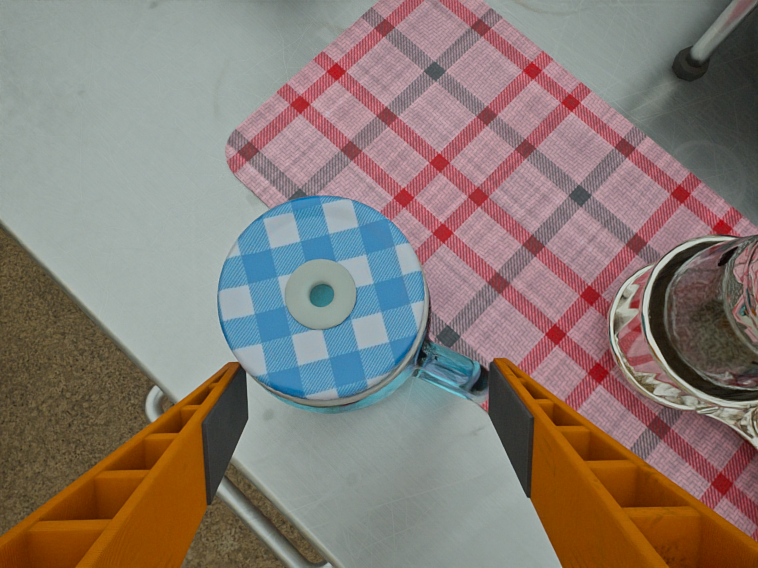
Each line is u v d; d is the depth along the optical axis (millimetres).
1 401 1089
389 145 246
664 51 262
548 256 238
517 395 142
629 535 83
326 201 146
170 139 245
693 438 225
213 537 1052
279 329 142
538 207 243
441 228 239
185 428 121
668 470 222
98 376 1104
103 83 250
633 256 240
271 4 261
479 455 222
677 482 221
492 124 250
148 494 96
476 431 224
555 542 114
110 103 248
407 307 142
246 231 145
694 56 250
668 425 226
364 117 249
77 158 242
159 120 247
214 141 246
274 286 144
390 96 251
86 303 230
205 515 1059
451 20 260
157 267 234
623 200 245
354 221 147
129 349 227
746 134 255
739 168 252
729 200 248
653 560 77
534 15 264
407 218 240
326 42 258
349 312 142
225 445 142
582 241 240
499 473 221
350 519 216
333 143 246
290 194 240
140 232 236
